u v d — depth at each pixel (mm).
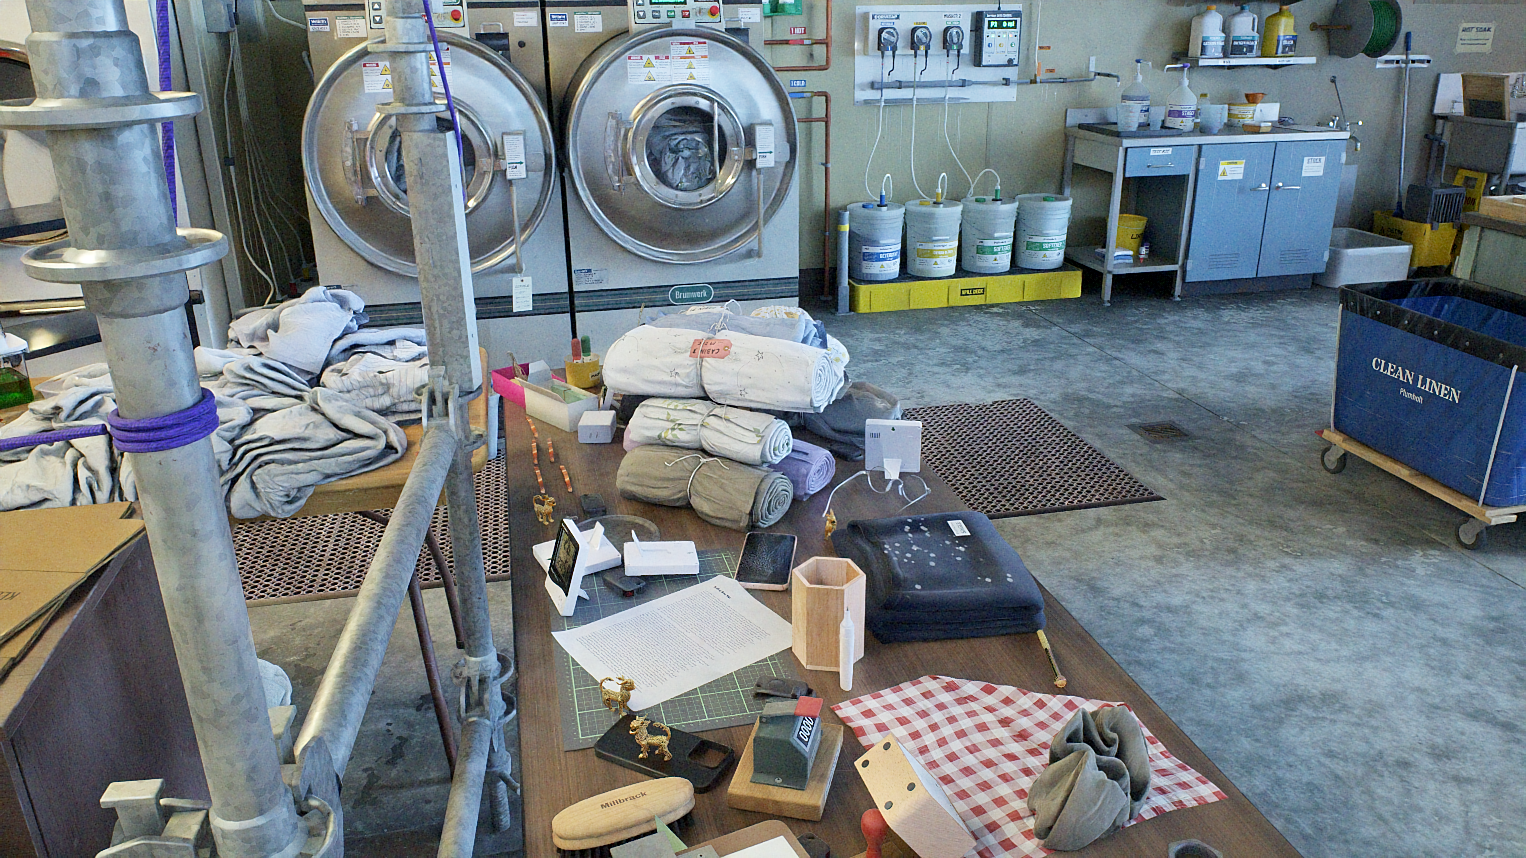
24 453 1900
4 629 1226
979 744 1257
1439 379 3224
